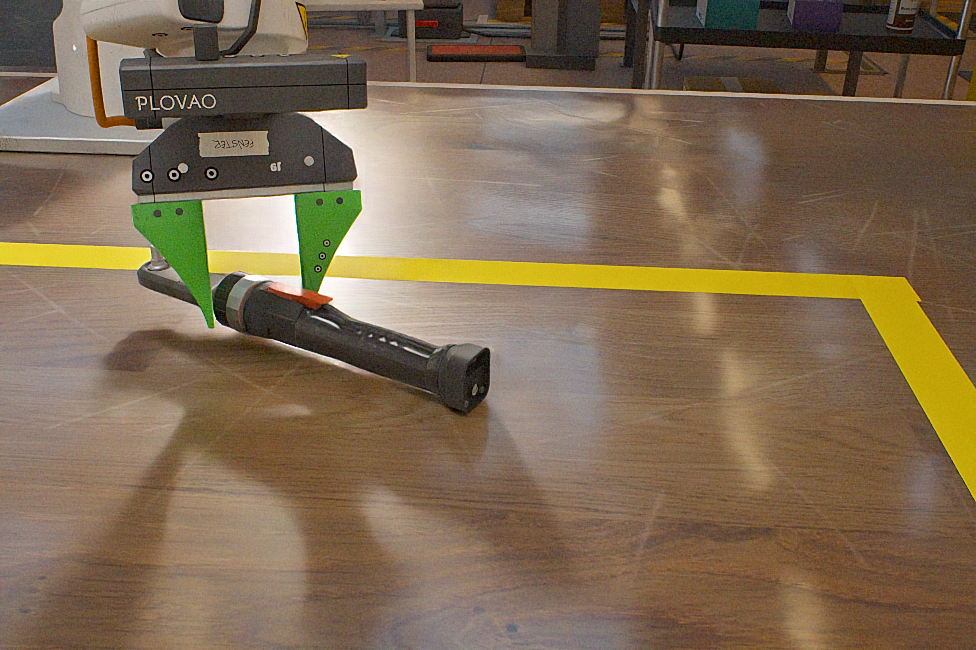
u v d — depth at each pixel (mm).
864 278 686
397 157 912
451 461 489
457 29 4620
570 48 4348
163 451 494
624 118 1036
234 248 721
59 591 405
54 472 477
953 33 2411
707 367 575
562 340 602
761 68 4238
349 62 502
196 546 431
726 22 2453
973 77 1843
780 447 503
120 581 411
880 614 398
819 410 535
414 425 518
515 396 544
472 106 1071
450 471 482
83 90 963
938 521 451
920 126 1026
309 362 575
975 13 5502
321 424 517
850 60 3723
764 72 4173
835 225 775
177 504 457
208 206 796
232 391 545
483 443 504
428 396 543
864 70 4200
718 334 611
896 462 492
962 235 760
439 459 491
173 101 483
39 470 478
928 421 526
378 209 794
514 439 507
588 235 750
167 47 549
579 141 962
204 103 488
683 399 543
